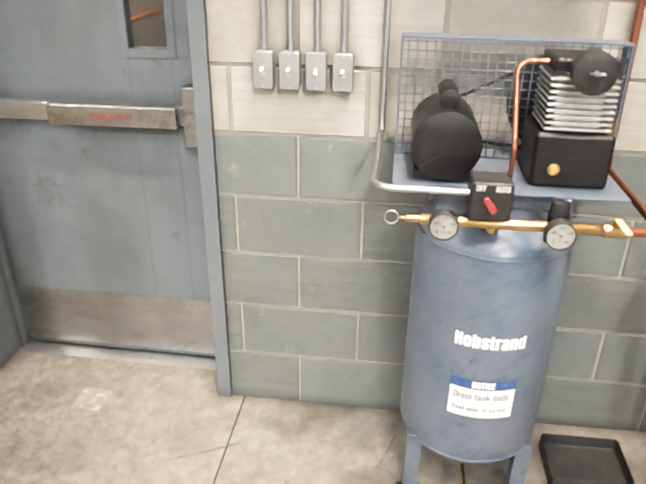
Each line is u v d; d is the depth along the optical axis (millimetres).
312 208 1923
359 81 1729
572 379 2086
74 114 2019
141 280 2374
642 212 1418
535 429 2153
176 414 2206
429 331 1589
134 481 1928
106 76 2028
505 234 1415
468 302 1474
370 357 2147
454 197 1455
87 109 2006
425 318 1592
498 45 1639
